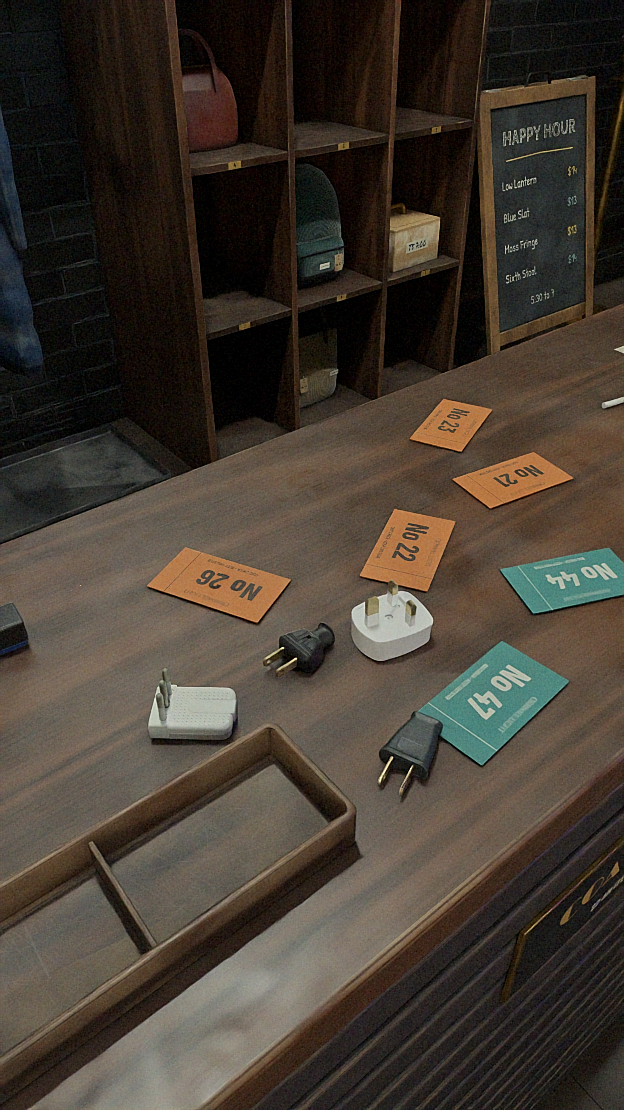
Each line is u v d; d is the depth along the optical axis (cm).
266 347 230.6
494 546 60.3
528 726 46.5
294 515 63.8
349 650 51.6
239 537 61.5
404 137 209.4
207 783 42.0
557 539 60.9
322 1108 42.6
